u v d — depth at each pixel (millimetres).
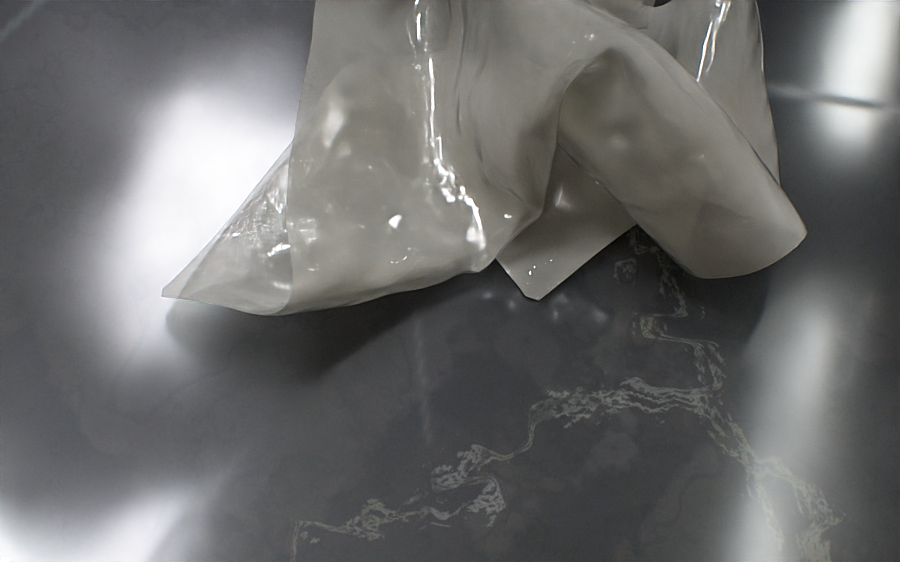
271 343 446
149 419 432
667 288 465
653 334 458
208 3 500
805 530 433
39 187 463
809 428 448
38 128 473
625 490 434
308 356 445
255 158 474
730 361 456
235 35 495
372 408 439
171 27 494
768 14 518
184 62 488
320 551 419
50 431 428
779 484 439
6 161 466
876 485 441
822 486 440
